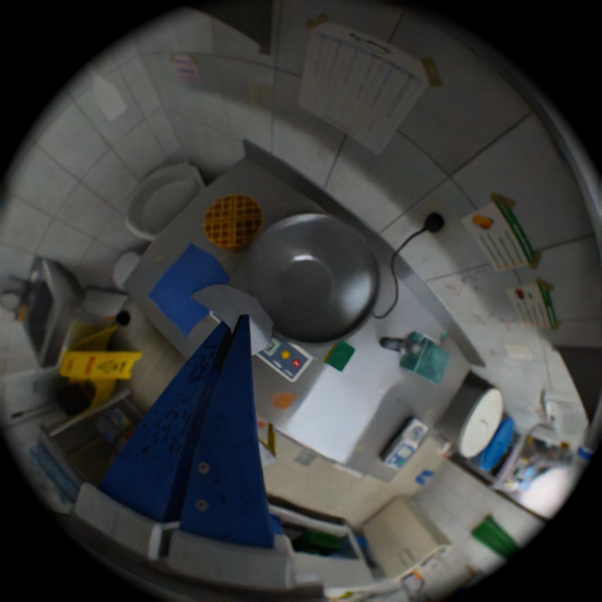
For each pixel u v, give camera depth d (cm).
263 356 44.5
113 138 39.1
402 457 51.2
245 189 53.6
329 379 53.5
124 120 36.7
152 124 49.8
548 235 14.2
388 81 15.0
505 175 14.9
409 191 31.9
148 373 120.2
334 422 52.8
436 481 139.7
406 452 51.5
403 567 59.7
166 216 73.7
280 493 127.2
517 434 184.8
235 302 11.0
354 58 13.6
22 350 36.3
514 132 9.0
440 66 8.6
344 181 41.7
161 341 124.0
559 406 26.0
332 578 50.3
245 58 19.2
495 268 28.4
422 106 15.8
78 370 68.5
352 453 52.9
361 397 54.5
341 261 42.3
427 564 54.5
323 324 40.1
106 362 89.5
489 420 54.1
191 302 49.3
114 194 60.8
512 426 57.5
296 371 45.4
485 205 21.6
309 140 35.9
